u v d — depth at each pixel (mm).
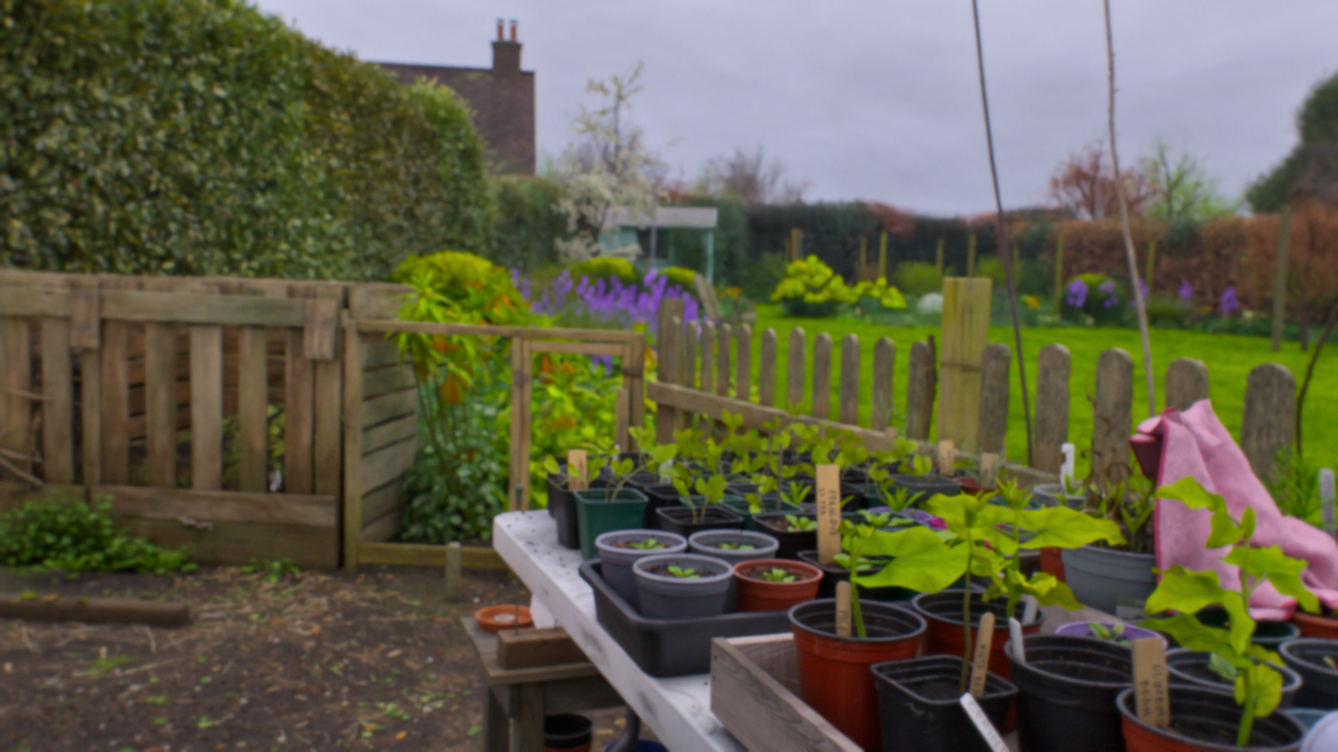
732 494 1444
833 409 8827
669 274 18377
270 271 8923
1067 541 821
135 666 3020
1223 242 21105
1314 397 10749
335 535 4053
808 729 695
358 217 10728
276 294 4139
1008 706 698
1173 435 952
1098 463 1948
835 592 1035
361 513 4177
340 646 3240
